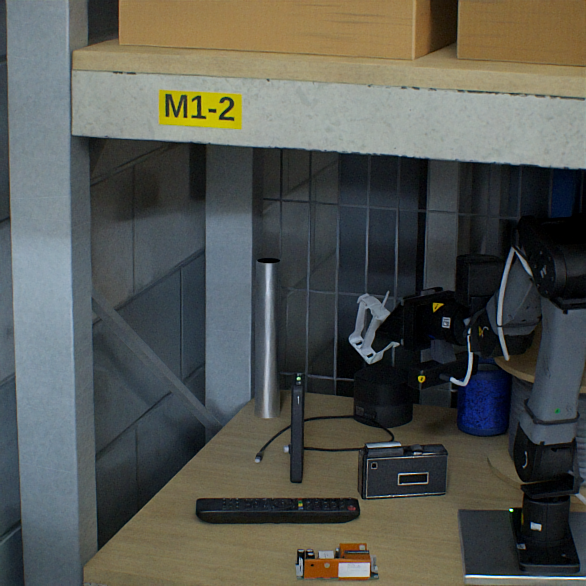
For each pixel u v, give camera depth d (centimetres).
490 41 179.4
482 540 207.5
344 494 225.8
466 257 222.6
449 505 222.2
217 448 242.8
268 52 184.3
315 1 180.8
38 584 203.5
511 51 179.0
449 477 232.4
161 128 184.2
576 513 216.1
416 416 257.8
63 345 194.1
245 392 266.0
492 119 172.9
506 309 208.0
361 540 210.5
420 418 256.9
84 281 195.4
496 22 178.7
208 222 260.7
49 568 202.4
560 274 189.7
